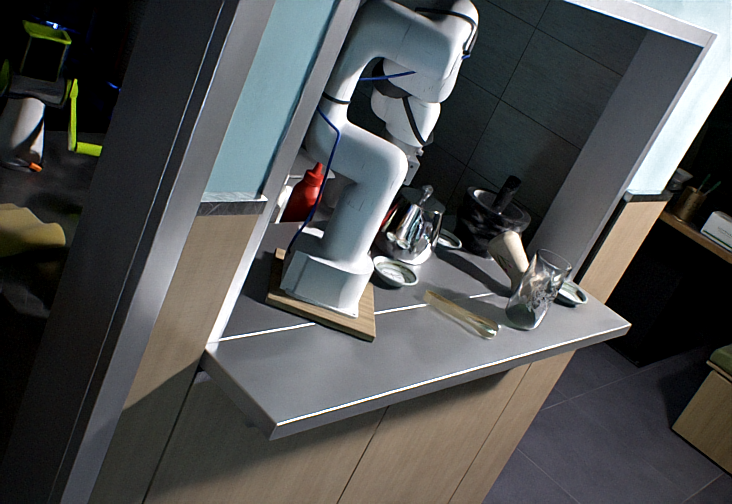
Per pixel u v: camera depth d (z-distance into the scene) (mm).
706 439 3859
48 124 2936
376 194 1442
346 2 1090
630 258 2310
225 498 1569
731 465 3798
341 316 1505
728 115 7294
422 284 1787
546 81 2294
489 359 1622
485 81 2408
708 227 4012
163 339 1197
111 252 1127
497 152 2399
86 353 1177
